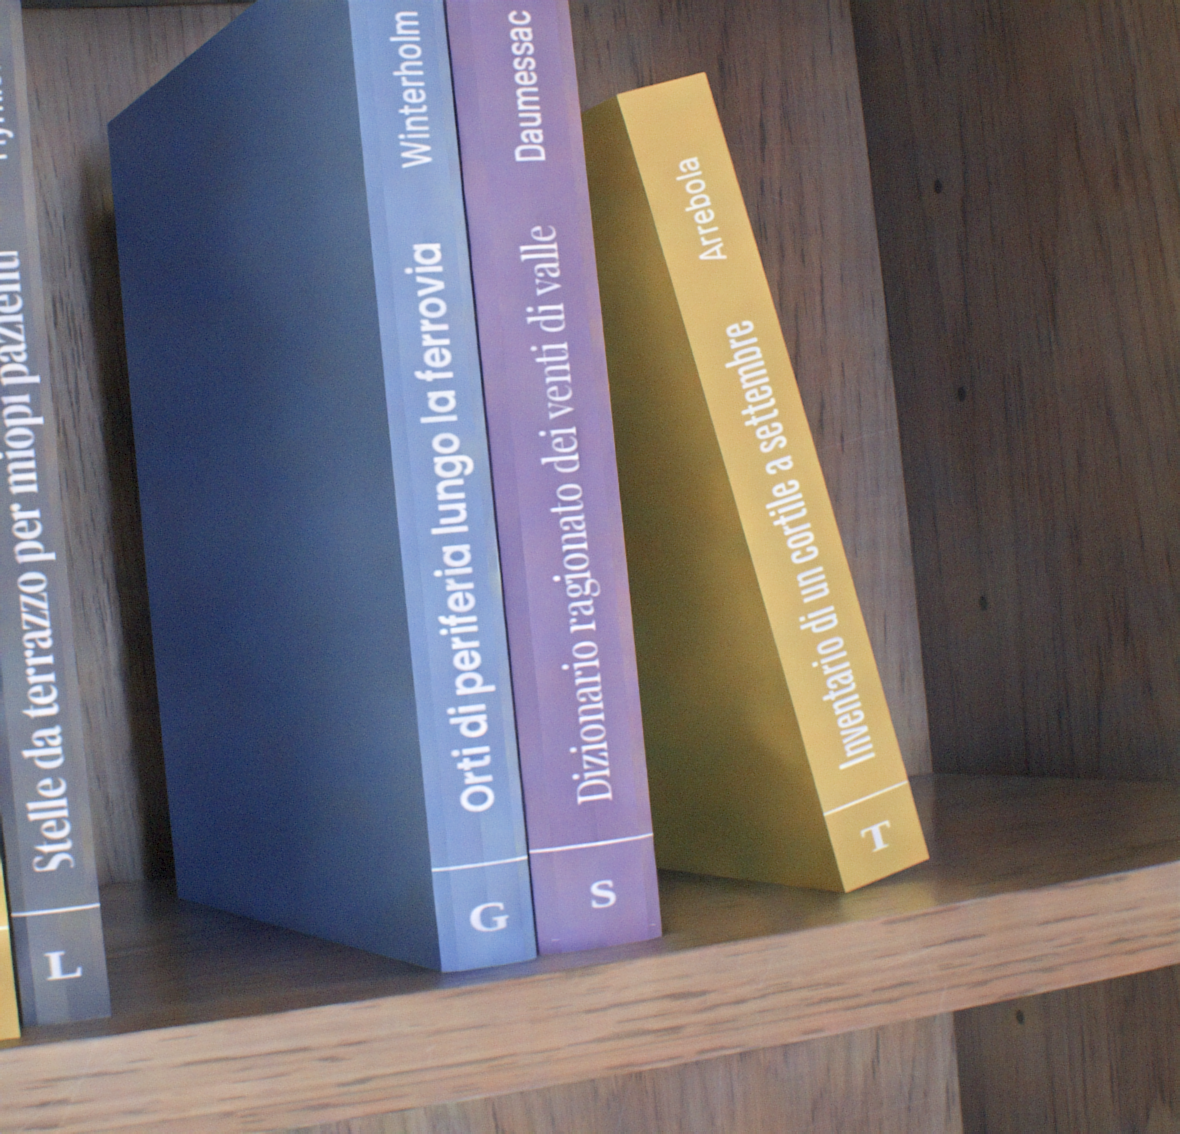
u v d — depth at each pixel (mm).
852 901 561
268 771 621
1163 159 719
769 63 860
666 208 581
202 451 655
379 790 549
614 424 624
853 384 857
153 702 768
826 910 551
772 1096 820
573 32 838
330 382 562
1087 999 772
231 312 625
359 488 549
